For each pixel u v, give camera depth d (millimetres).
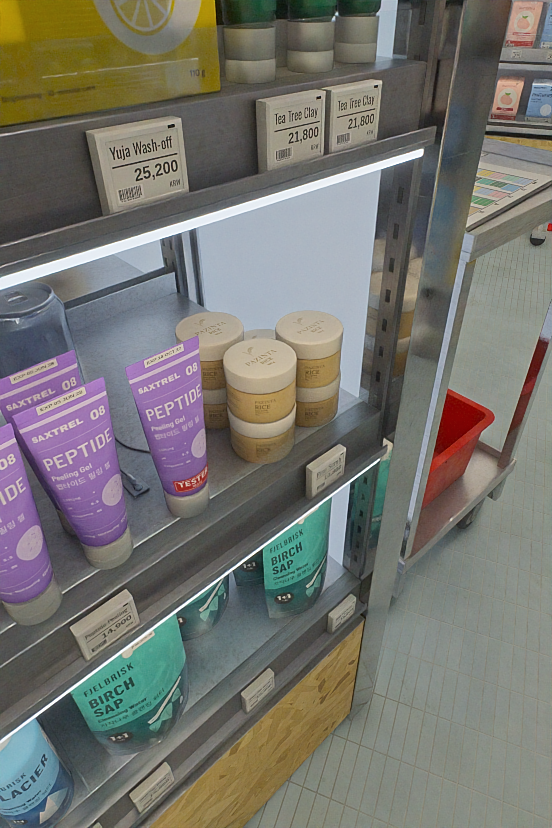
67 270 847
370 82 346
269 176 318
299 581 703
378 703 1079
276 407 481
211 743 663
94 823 567
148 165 269
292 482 525
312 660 771
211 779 693
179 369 402
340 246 564
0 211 244
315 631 748
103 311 725
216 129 298
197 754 654
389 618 1218
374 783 974
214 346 497
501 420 1737
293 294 652
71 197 262
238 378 462
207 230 724
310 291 628
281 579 686
